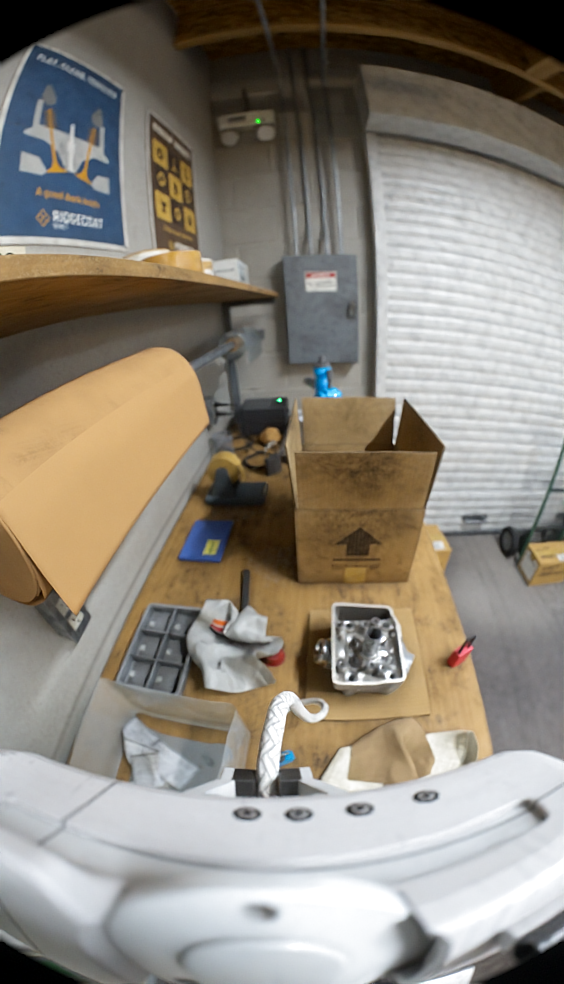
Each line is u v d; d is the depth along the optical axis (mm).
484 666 1266
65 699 427
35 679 369
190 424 452
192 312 1036
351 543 644
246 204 1150
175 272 301
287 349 1598
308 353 1507
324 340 1461
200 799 70
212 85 633
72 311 331
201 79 528
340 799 70
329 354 1499
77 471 228
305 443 848
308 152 945
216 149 943
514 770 60
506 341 1353
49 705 383
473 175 851
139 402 329
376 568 679
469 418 1639
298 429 776
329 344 1470
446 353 1459
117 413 291
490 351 1405
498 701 1094
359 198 1083
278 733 125
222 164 1004
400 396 1624
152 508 831
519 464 1744
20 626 364
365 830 51
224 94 689
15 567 180
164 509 902
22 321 246
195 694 510
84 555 227
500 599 1581
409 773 342
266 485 1041
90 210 402
